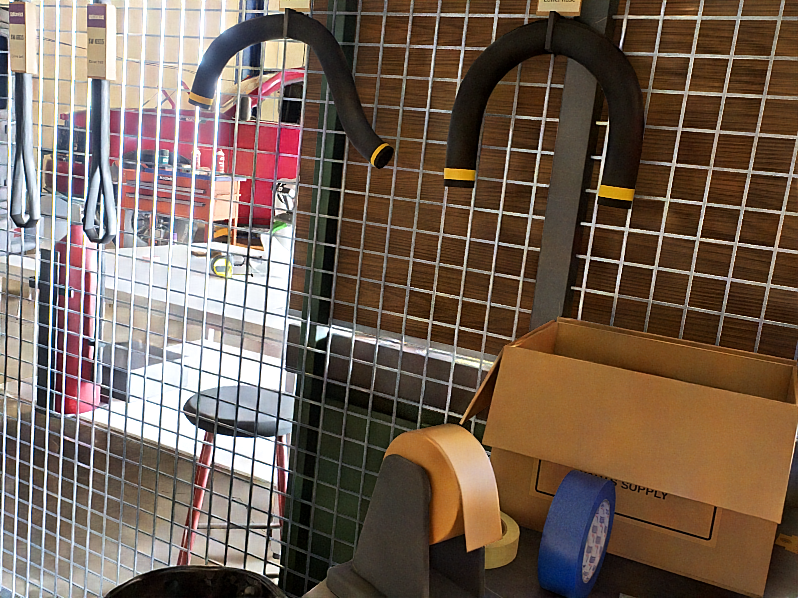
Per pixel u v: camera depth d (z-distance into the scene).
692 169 1.222
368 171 1.375
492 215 1.386
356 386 1.445
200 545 2.570
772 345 1.196
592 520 0.740
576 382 0.855
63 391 1.823
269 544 2.622
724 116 1.193
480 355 1.312
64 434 3.352
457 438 0.681
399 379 1.395
